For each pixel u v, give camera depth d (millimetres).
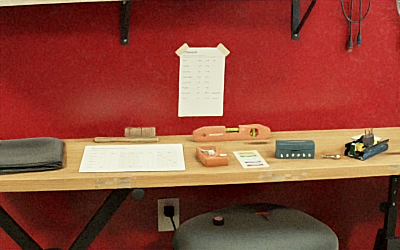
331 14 2267
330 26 2278
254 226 2120
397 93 2388
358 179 2452
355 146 1984
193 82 2248
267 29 2244
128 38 2169
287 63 2287
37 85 2162
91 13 2131
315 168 1918
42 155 1959
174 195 2344
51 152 1972
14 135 2192
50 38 2130
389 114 2404
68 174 1870
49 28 2121
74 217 2304
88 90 2196
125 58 2189
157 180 1876
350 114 2377
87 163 1945
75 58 2161
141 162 1959
